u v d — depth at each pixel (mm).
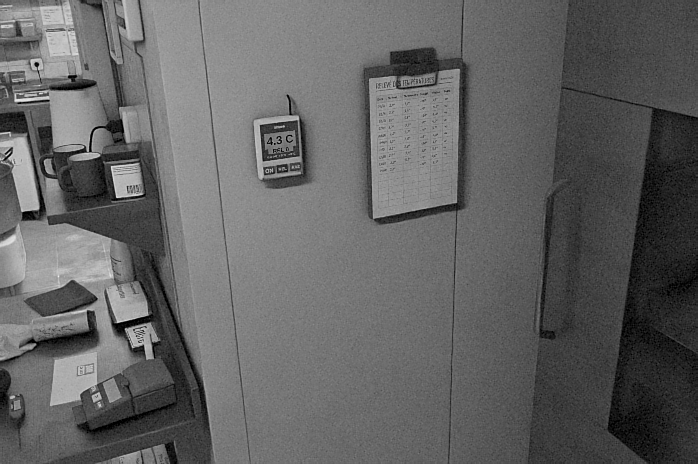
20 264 3883
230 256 1341
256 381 1468
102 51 1961
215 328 1382
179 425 1427
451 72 1382
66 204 1503
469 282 1619
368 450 1673
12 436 1407
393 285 1530
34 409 1491
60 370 1630
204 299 1350
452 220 1534
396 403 1657
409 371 1639
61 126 1703
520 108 1504
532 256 1674
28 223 5079
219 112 1233
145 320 1849
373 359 1580
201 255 1315
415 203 1453
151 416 1454
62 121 1698
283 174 1297
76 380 1588
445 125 1418
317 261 1426
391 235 1480
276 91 1263
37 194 5080
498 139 1509
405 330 1589
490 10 1389
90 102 1707
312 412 1560
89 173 1525
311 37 1255
